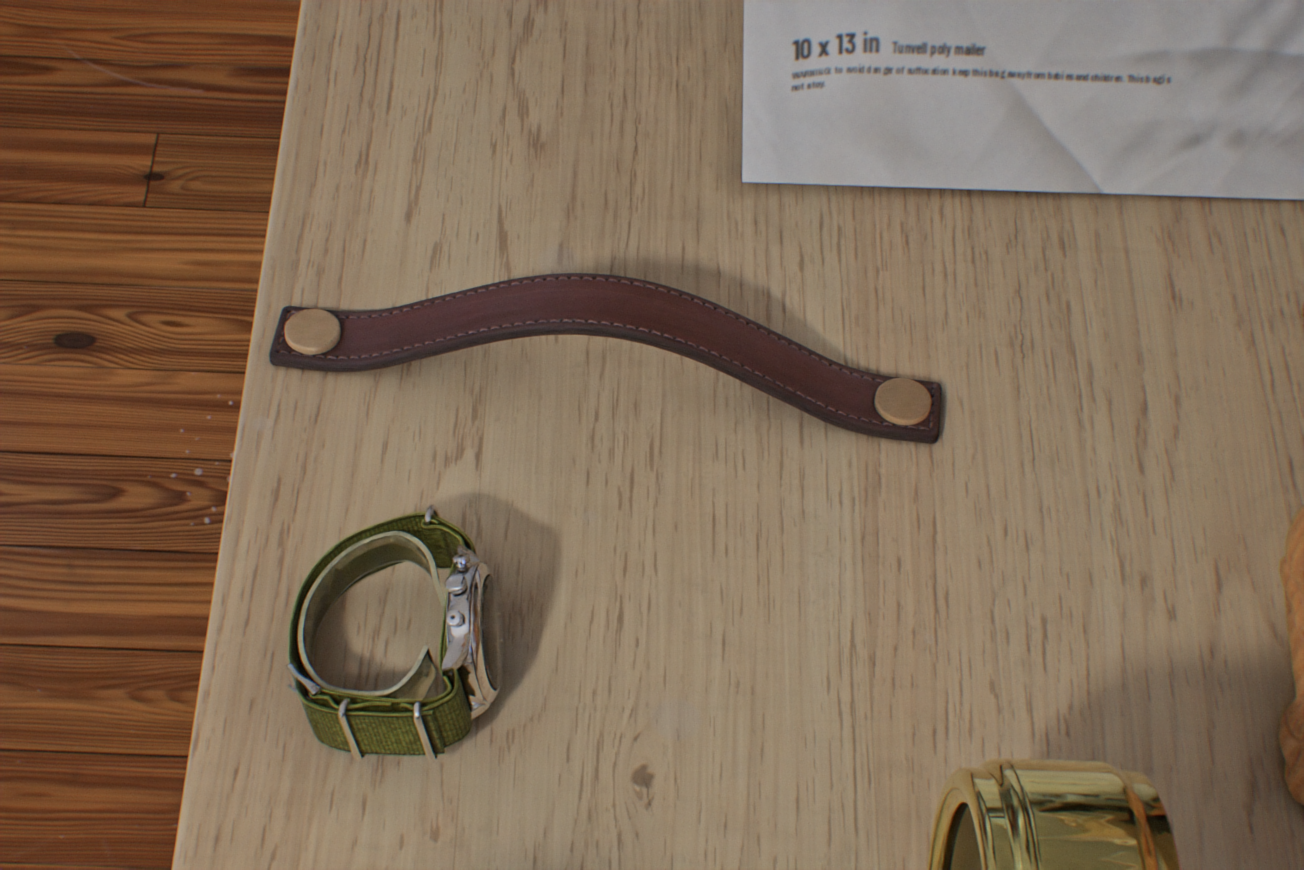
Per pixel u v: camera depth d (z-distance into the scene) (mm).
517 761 777
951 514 845
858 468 856
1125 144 936
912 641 811
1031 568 832
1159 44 927
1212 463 864
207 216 2168
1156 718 796
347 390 870
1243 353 897
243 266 2132
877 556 833
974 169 936
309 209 924
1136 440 869
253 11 2338
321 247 912
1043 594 825
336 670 796
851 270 915
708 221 928
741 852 760
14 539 1941
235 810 762
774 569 828
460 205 928
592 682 797
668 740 784
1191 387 885
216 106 2255
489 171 940
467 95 966
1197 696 802
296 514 835
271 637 803
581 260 913
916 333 897
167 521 1958
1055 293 912
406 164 941
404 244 915
